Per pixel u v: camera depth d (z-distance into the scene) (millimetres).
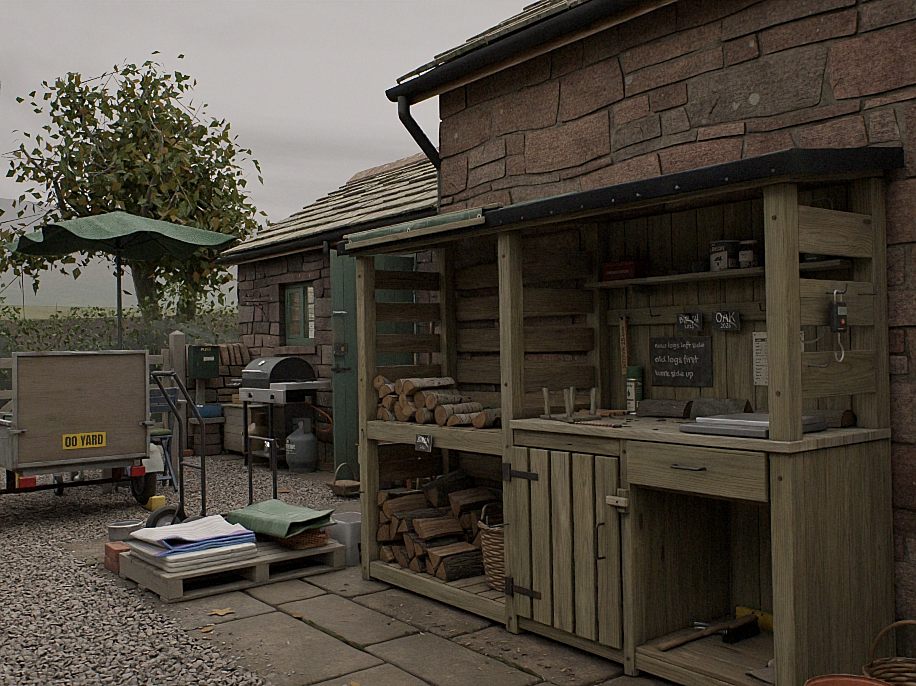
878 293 2940
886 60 2992
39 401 5909
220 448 10008
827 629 2714
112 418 6198
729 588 3458
